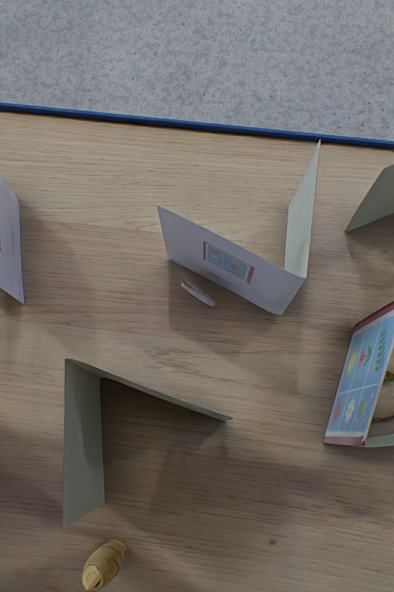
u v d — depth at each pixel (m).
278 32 0.836
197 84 0.818
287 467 0.528
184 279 0.571
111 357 0.554
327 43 0.831
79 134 0.609
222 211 0.587
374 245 0.576
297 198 0.538
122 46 0.834
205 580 0.507
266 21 0.841
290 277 0.435
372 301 0.563
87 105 0.813
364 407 0.428
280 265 0.573
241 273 0.493
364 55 0.826
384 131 0.797
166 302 0.565
